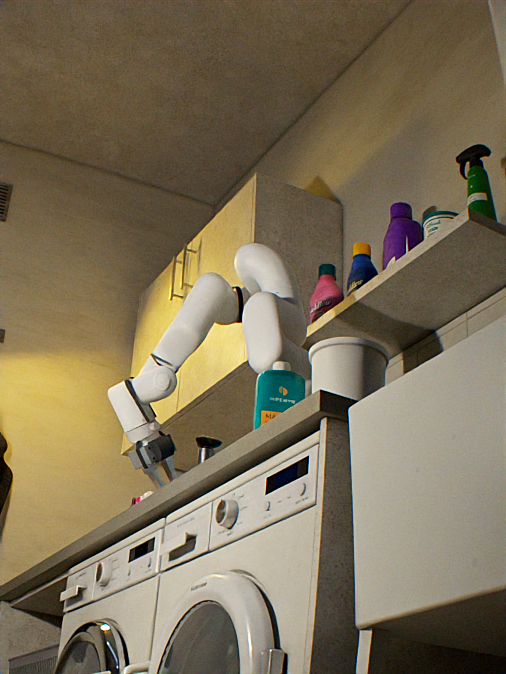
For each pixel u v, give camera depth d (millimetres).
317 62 3085
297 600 1545
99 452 3559
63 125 3644
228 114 3437
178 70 3253
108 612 2342
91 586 2486
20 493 3429
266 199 2865
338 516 1533
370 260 2564
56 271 3697
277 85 3238
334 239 2908
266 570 1666
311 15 2877
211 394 2931
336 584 1501
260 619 1593
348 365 1741
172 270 3281
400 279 2175
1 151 3767
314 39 2981
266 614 1604
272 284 2219
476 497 1193
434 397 1312
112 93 3426
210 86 3306
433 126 2516
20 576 3056
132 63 3254
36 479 3460
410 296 2236
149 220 3890
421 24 2643
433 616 1289
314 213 2911
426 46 2601
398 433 1384
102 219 3822
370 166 2829
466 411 1239
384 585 1356
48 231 3733
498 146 2209
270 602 1644
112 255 3792
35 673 2918
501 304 2112
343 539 1525
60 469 3497
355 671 1473
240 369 2752
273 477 1708
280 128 3460
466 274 2100
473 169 2055
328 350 1770
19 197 3735
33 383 3550
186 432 3233
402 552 1329
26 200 3740
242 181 3784
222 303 2327
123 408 2286
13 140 3773
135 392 2279
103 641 2204
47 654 2846
